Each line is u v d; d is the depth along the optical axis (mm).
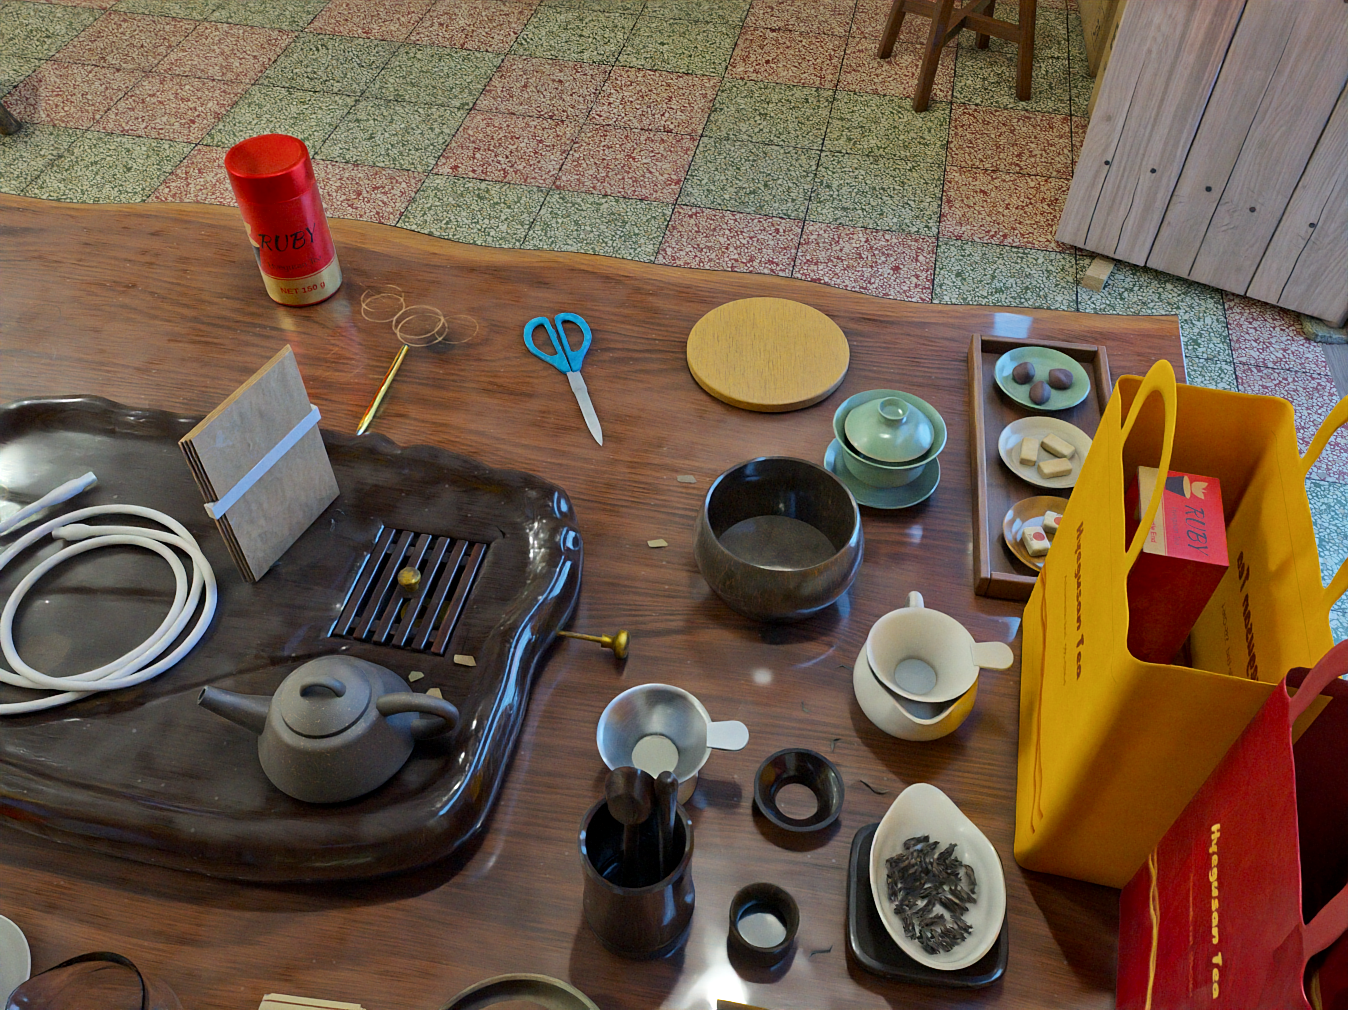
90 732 762
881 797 780
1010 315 1129
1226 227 2236
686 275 1170
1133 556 585
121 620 823
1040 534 907
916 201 2591
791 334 1086
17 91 2909
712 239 2491
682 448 1004
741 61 3027
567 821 768
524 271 1174
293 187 1040
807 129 2798
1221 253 2276
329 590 842
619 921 661
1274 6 1939
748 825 766
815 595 835
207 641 811
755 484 927
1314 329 2258
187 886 737
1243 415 699
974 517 938
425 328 1112
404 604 875
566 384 1059
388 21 3174
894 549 927
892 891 700
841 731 814
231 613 828
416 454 917
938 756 801
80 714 772
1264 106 2053
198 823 704
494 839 759
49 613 827
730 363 1058
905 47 3082
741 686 839
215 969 702
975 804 777
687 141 2759
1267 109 2053
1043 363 1059
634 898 629
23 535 877
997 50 3072
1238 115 2085
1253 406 693
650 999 690
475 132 2784
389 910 727
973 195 2608
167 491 908
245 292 1149
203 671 794
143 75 2966
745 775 791
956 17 2824
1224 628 725
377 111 2849
